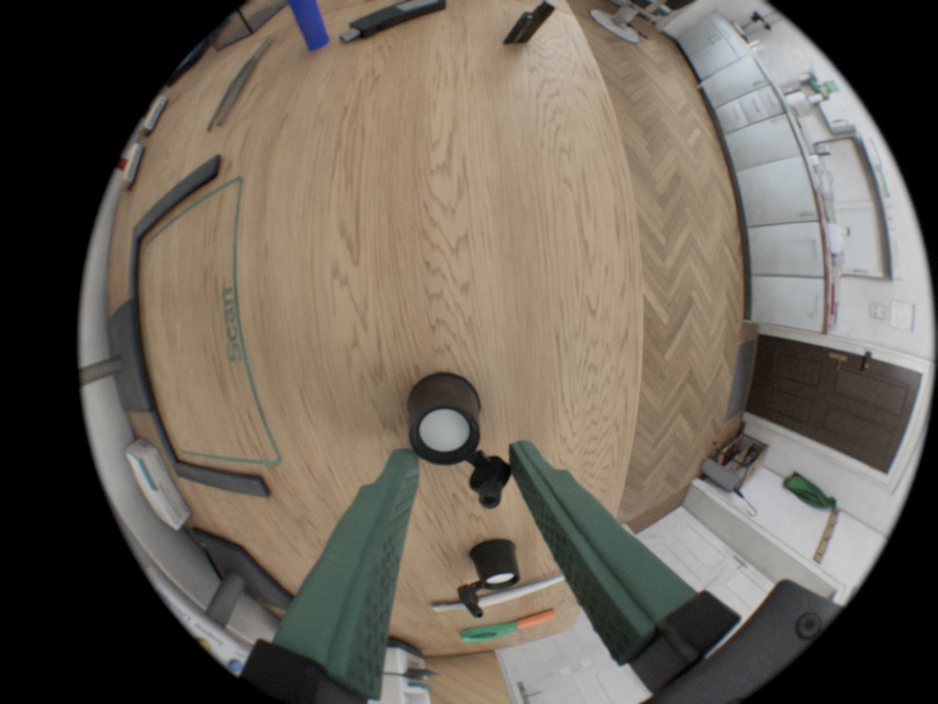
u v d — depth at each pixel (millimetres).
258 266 85
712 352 1515
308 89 65
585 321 138
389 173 97
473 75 92
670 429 1513
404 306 112
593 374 146
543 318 131
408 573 142
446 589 157
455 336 121
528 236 121
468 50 85
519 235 120
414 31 70
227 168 60
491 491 82
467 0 65
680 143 1140
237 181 66
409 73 82
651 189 1131
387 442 121
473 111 99
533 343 132
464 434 103
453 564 151
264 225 81
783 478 1266
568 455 153
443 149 101
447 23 73
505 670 638
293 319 97
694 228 1269
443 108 94
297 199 85
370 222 100
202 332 75
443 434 99
